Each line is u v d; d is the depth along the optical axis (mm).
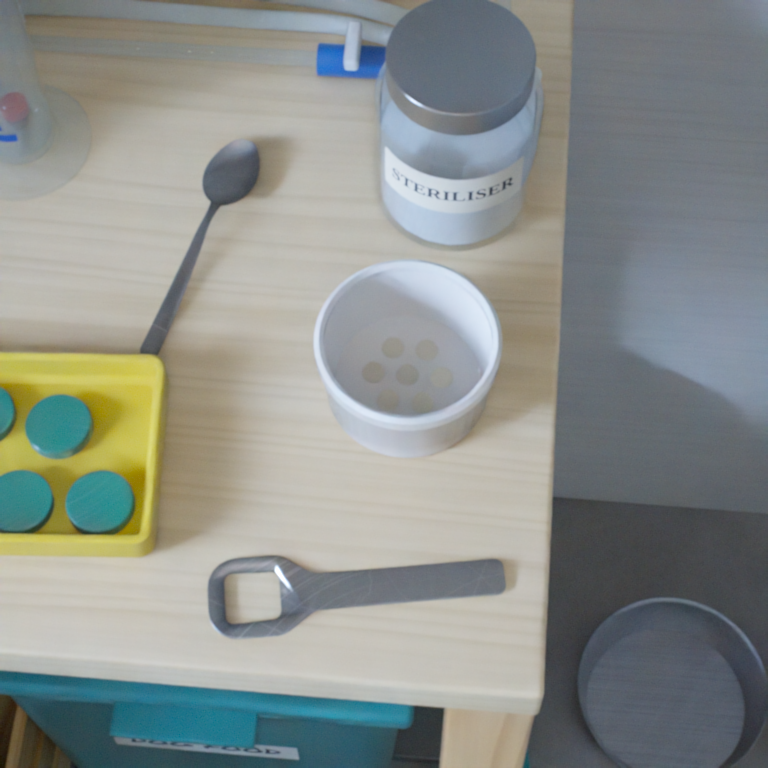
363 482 844
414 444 833
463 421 830
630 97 1142
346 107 951
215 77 961
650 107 1150
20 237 912
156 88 958
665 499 1677
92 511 826
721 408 1506
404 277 854
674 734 1578
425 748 1577
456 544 828
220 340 882
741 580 1652
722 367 1443
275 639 806
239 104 952
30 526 822
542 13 981
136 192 925
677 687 1599
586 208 1259
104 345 881
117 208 920
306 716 1186
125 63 966
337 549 827
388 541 829
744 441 1556
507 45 829
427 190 858
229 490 842
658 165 1205
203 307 891
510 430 857
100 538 807
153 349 877
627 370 1462
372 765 1336
